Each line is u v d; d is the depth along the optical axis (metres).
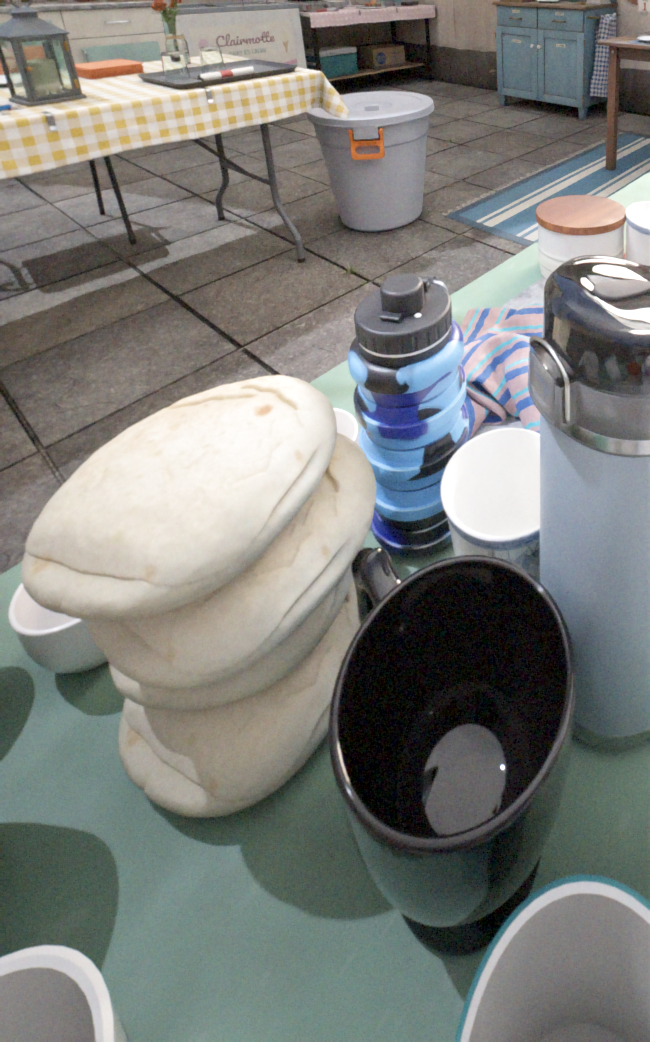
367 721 0.245
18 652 0.330
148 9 3.589
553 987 0.201
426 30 5.533
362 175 2.334
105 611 0.214
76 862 0.253
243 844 0.258
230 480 0.246
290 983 0.223
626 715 0.276
